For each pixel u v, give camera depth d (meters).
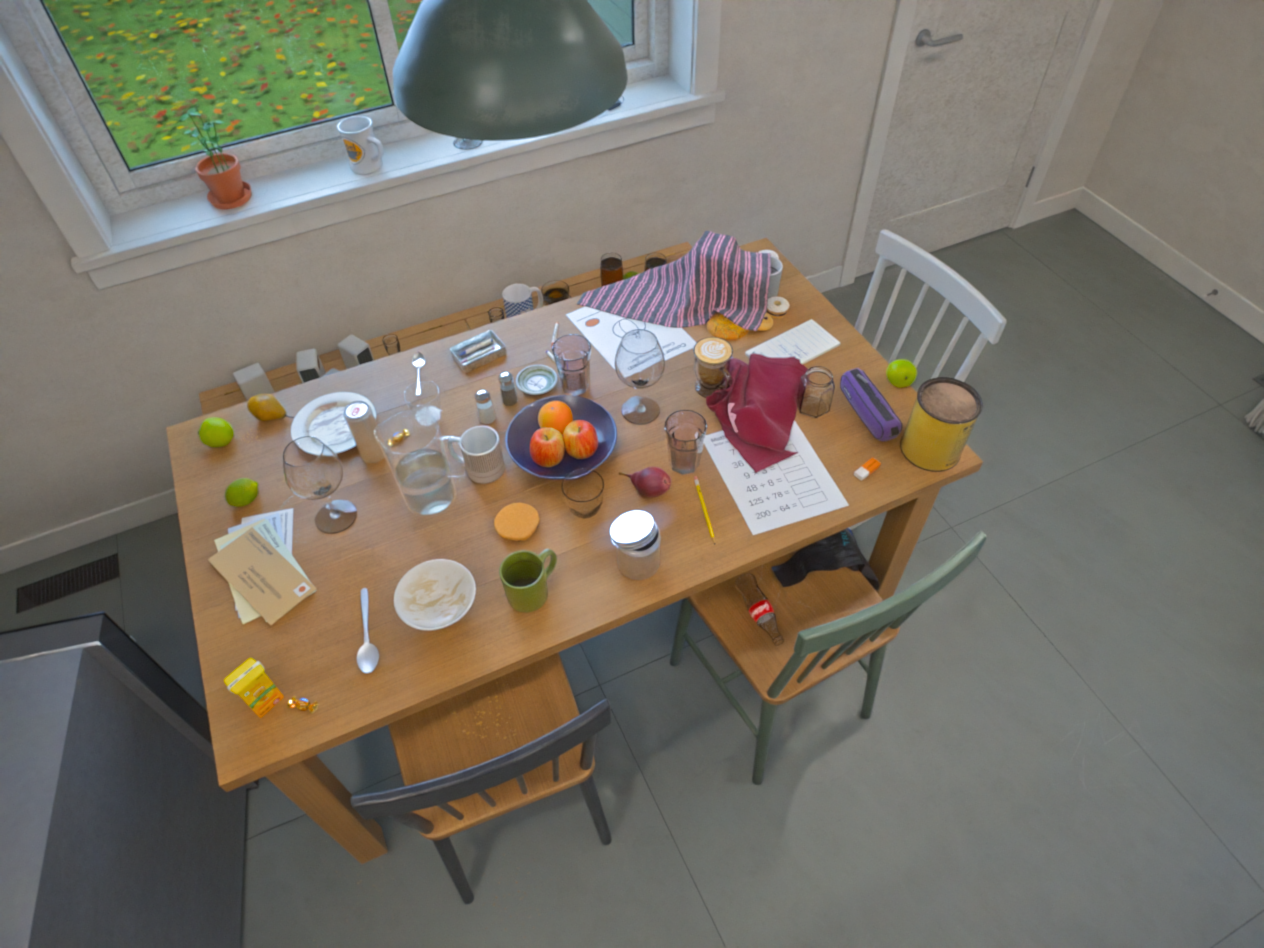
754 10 2.294
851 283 3.321
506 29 1.041
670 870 1.960
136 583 2.498
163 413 2.394
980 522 2.573
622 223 2.631
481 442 1.770
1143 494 2.627
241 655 1.514
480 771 1.257
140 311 2.146
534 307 2.577
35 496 2.400
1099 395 2.905
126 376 2.260
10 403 2.165
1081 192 3.562
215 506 1.734
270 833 2.030
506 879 1.954
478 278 2.542
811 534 1.657
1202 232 3.136
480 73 1.053
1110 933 1.847
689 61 2.332
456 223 2.372
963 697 2.214
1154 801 2.028
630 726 2.187
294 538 1.678
